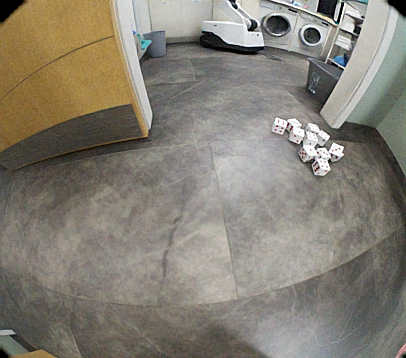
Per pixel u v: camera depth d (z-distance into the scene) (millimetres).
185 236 470
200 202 522
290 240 463
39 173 569
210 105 763
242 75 973
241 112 742
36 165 594
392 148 609
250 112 745
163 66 1061
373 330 207
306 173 582
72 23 142
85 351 224
